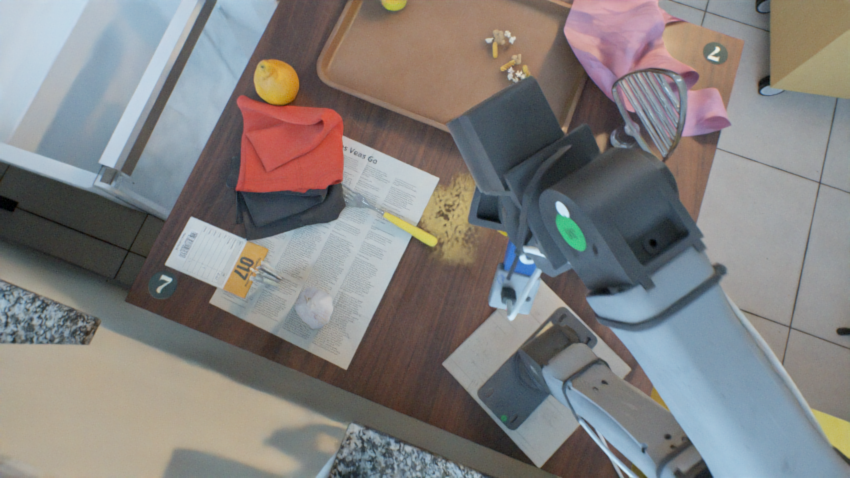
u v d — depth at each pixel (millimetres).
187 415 461
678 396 257
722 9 1678
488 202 445
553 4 790
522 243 314
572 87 772
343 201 722
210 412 500
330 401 837
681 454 354
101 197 1519
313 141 713
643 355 266
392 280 708
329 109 741
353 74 778
